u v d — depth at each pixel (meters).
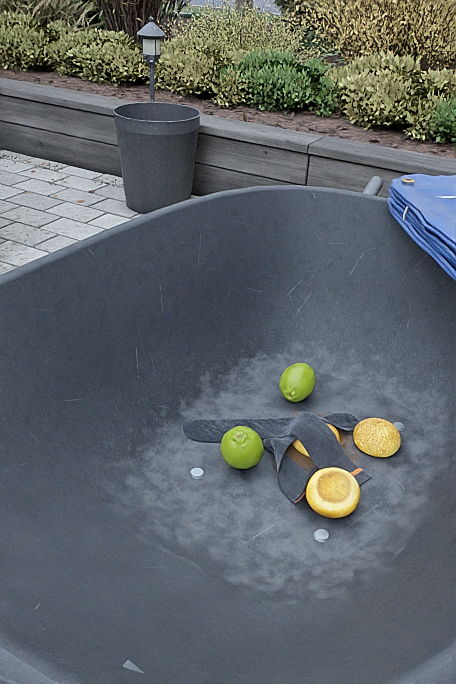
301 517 0.878
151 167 2.800
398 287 1.154
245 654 0.525
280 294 1.204
